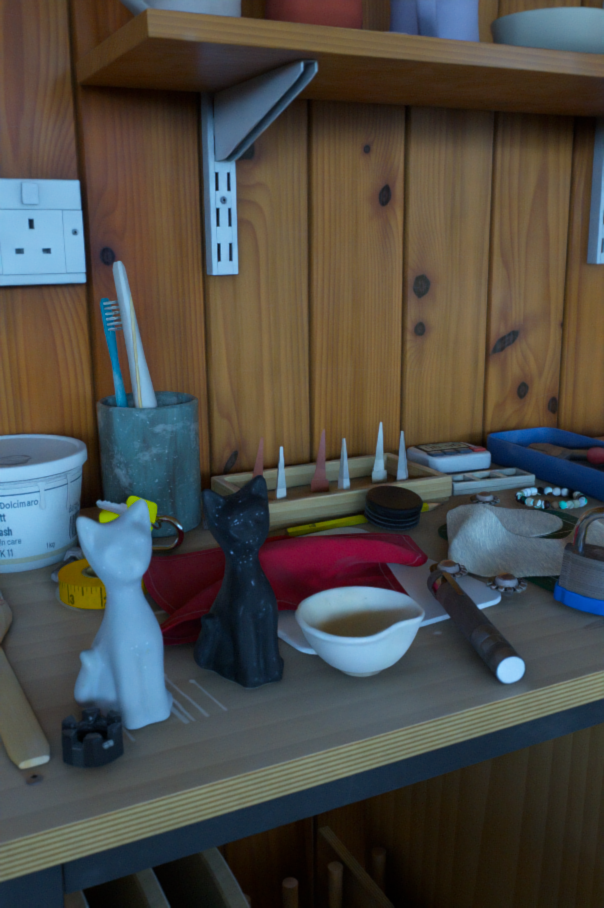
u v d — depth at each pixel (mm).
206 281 867
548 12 802
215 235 842
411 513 759
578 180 1038
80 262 775
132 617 453
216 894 660
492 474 905
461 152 961
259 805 449
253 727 460
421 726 463
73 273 775
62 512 688
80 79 748
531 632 566
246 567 492
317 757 437
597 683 516
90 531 445
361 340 954
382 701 484
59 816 391
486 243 999
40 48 758
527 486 894
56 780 417
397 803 937
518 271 1027
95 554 442
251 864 1030
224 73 715
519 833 753
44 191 750
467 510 741
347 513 800
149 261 836
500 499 852
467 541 695
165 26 587
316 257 911
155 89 807
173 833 430
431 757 494
